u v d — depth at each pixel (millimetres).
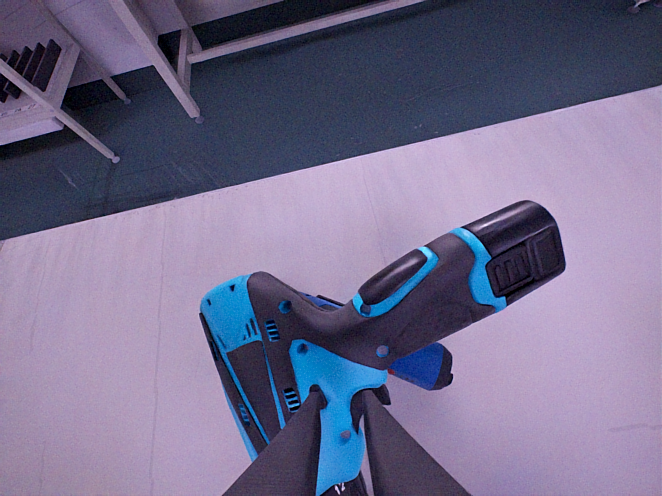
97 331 239
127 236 276
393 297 130
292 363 137
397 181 254
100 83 1521
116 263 264
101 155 1436
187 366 215
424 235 230
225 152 1312
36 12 1215
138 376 218
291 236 248
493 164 247
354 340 136
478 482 163
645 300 188
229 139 1343
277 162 1239
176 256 258
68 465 200
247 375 135
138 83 1554
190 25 1582
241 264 244
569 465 160
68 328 244
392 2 1313
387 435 75
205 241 259
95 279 261
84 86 1521
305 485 62
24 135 1177
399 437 74
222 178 1250
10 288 271
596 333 184
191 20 1562
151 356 223
